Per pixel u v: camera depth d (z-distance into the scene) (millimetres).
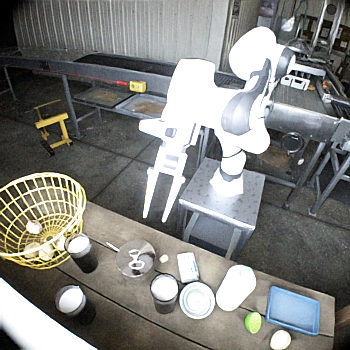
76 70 1936
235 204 1056
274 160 2459
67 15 3218
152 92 3547
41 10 3307
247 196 1105
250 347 481
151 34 2952
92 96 2302
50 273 585
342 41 4781
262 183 1191
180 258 634
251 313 514
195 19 2617
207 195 1090
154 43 3021
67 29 3389
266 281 618
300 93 1778
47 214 744
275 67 672
